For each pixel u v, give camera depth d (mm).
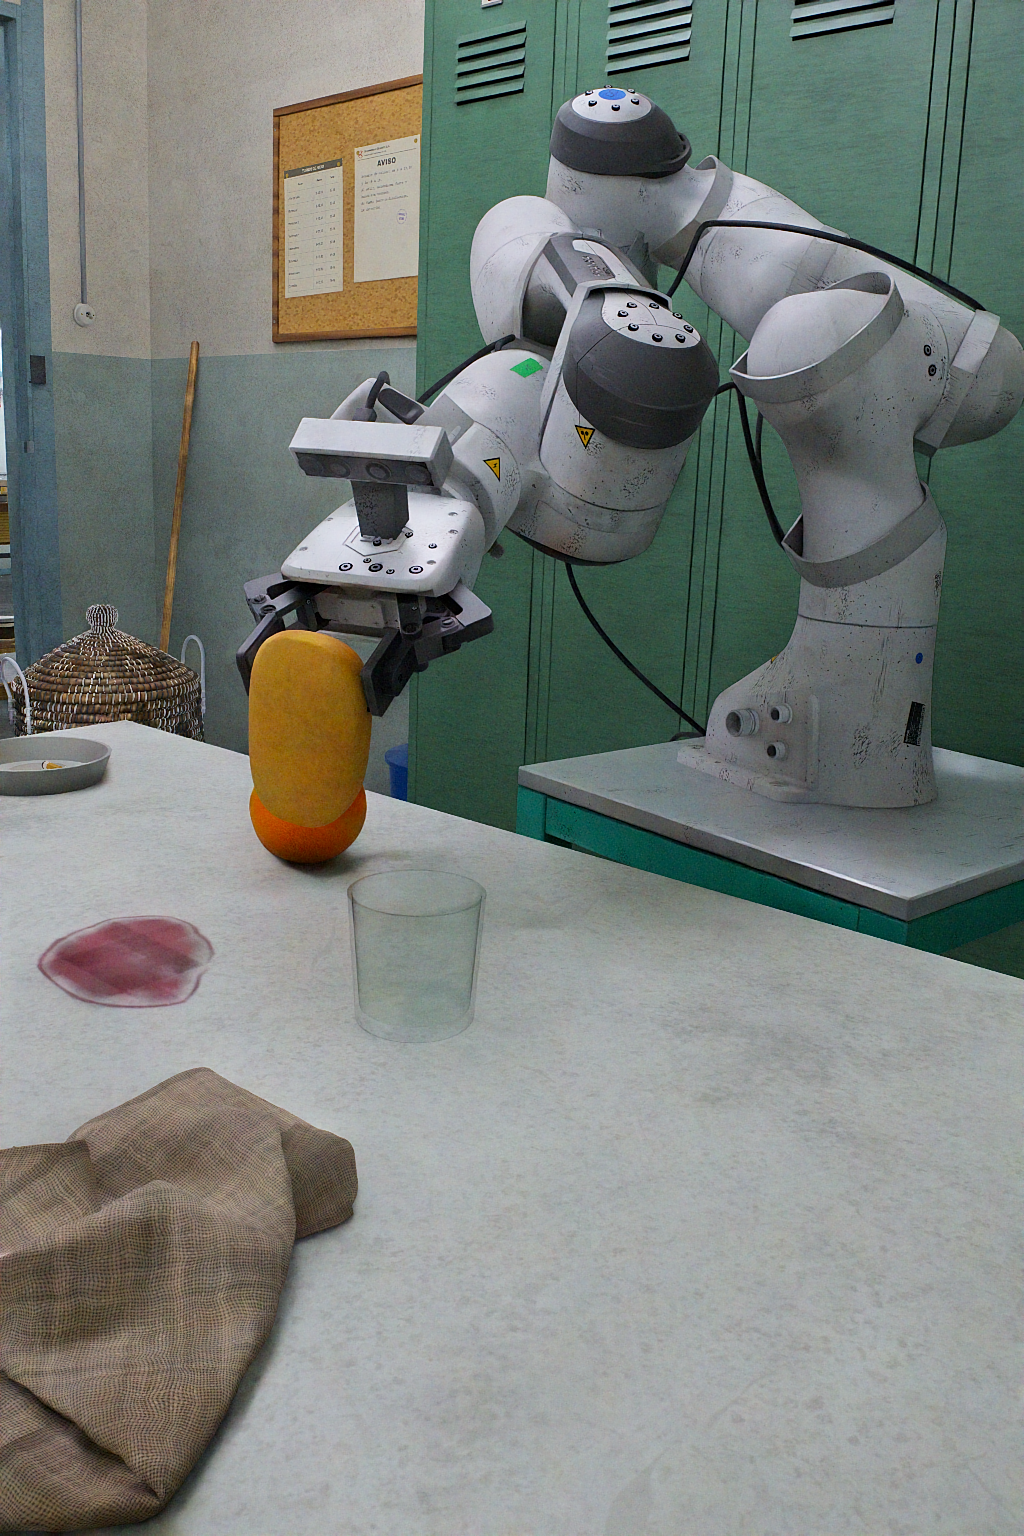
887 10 1487
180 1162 433
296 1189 431
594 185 1037
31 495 3239
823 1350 379
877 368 868
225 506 3311
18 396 3200
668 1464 333
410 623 684
